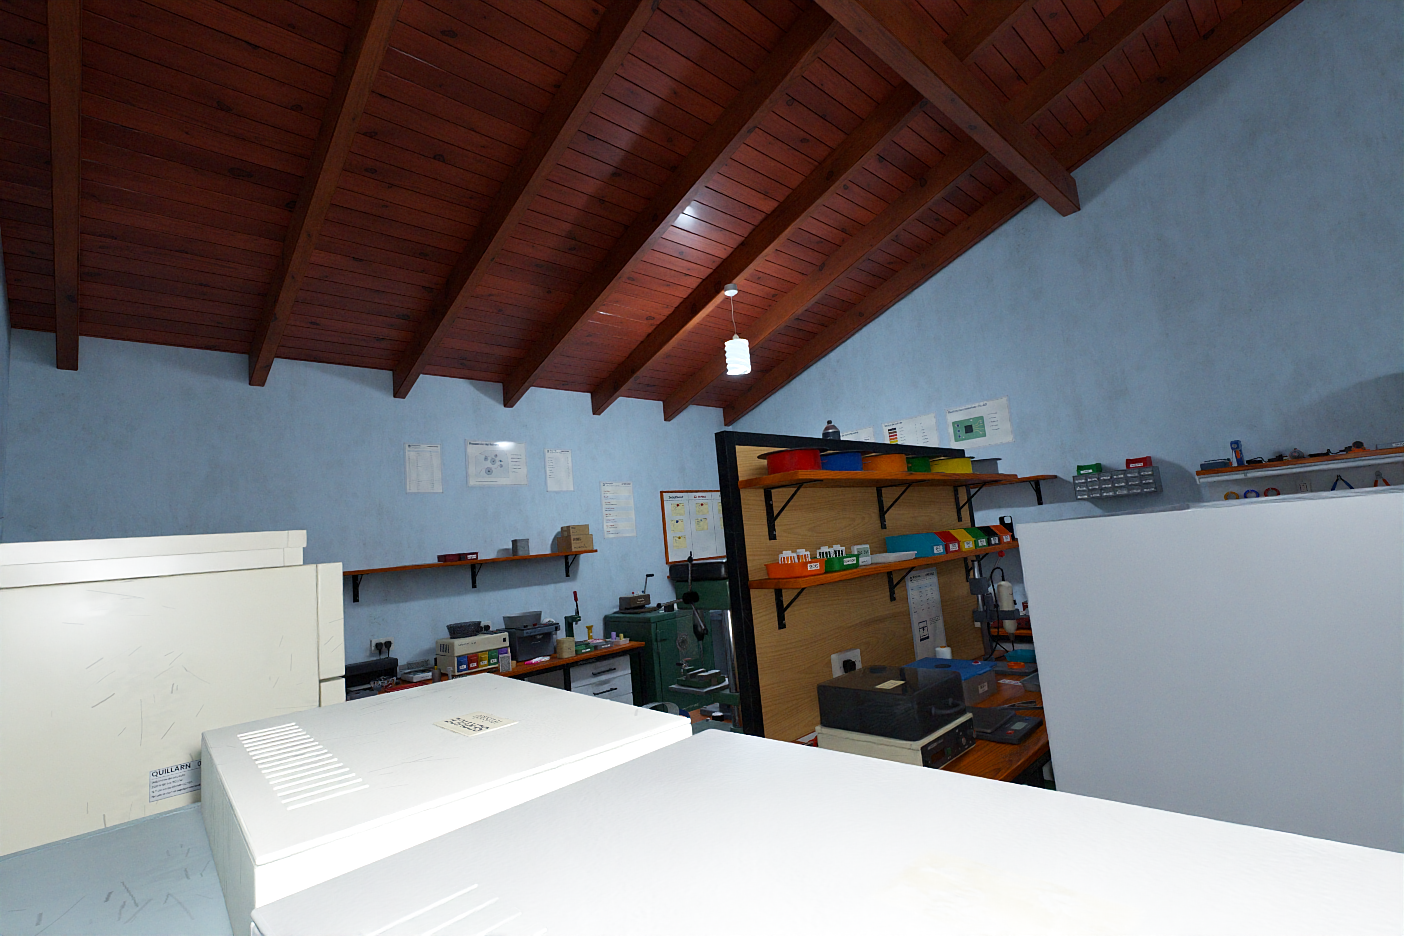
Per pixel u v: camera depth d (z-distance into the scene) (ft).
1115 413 12.344
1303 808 3.508
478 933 0.514
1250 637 3.679
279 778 0.969
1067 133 12.530
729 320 15.024
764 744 0.928
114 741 2.182
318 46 7.157
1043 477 12.581
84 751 2.130
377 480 12.387
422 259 10.457
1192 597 3.871
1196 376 11.454
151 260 8.966
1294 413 10.516
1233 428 11.072
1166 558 3.966
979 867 0.549
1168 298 11.772
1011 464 13.712
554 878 0.598
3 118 6.868
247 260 9.449
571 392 15.789
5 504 8.971
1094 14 10.061
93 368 9.819
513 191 9.339
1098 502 12.524
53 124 6.589
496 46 7.742
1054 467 13.103
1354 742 3.375
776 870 0.575
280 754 1.104
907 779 0.752
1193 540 3.873
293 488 11.400
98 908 0.967
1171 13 10.525
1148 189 12.026
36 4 6.100
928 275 14.860
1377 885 0.474
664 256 12.223
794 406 17.940
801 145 10.701
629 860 0.619
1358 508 3.383
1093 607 4.241
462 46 7.623
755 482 5.587
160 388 10.337
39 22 6.238
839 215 12.701
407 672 11.777
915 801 0.691
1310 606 3.505
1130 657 4.089
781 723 5.673
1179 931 0.444
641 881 0.578
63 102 6.438
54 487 9.331
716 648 17.810
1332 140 10.253
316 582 2.668
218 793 1.043
